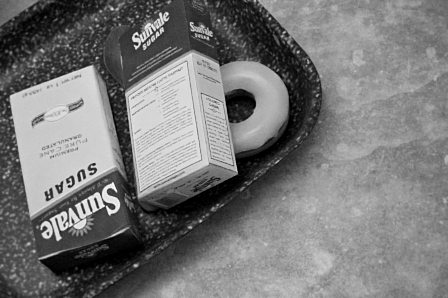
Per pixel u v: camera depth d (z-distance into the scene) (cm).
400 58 94.2
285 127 89.5
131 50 91.0
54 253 82.7
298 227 86.9
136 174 86.2
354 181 88.5
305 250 85.8
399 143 90.0
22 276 86.2
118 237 82.7
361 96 92.5
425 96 92.1
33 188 85.8
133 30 91.3
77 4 97.3
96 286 81.5
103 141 86.2
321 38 95.8
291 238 86.4
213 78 86.0
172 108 84.7
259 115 88.0
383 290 83.6
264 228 87.1
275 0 98.3
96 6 98.3
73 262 84.9
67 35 97.5
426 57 94.1
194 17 87.6
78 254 83.6
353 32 95.9
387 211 87.0
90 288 84.1
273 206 88.0
